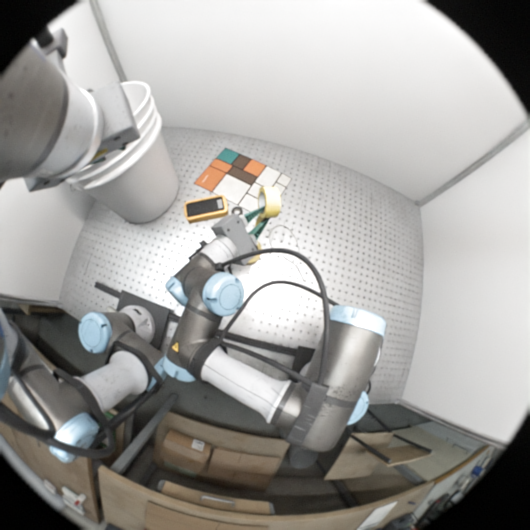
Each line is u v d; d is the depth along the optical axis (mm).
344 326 185
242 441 911
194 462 747
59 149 56
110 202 429
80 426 105
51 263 460
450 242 493
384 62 254
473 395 226
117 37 250
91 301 530
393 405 1179
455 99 218
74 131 60
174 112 624
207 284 265
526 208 156
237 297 279
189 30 278
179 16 226
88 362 1130
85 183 316
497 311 247
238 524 265
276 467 863
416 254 640
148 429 669
